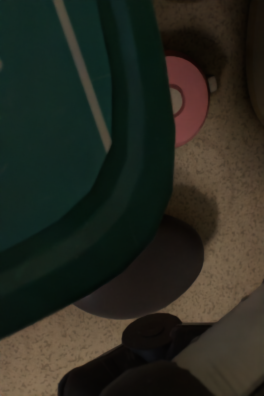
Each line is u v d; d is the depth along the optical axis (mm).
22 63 76
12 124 78
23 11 75
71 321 253
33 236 84
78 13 77
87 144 82
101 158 83
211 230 262
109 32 79
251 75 235
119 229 86
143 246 88
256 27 225
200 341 89
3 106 77
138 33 79
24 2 74
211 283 270
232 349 83
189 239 236
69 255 85
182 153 247
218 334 87
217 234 264
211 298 273
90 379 131
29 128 79
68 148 82
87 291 87
